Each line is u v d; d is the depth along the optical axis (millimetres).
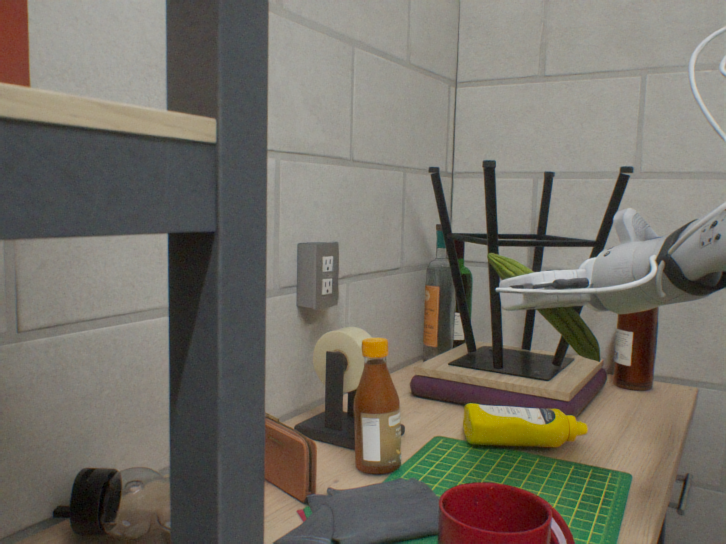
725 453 1408
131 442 848
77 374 771
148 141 285
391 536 688
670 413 1220
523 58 1554
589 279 739
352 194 1264
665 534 1483
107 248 792
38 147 242
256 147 343
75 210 257
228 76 321
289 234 1102
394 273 1444
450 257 1369
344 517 734
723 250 558
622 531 773
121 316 820
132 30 799
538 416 1019
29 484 729
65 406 760
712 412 1413
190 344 342
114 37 778
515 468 940
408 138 1446
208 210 319
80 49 740
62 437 760
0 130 229
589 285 738
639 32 1421
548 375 1222
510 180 1596
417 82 1462
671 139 1407
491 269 1177
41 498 743
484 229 1640
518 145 1578
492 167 1118
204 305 334
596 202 1498
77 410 774
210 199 320
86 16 743
